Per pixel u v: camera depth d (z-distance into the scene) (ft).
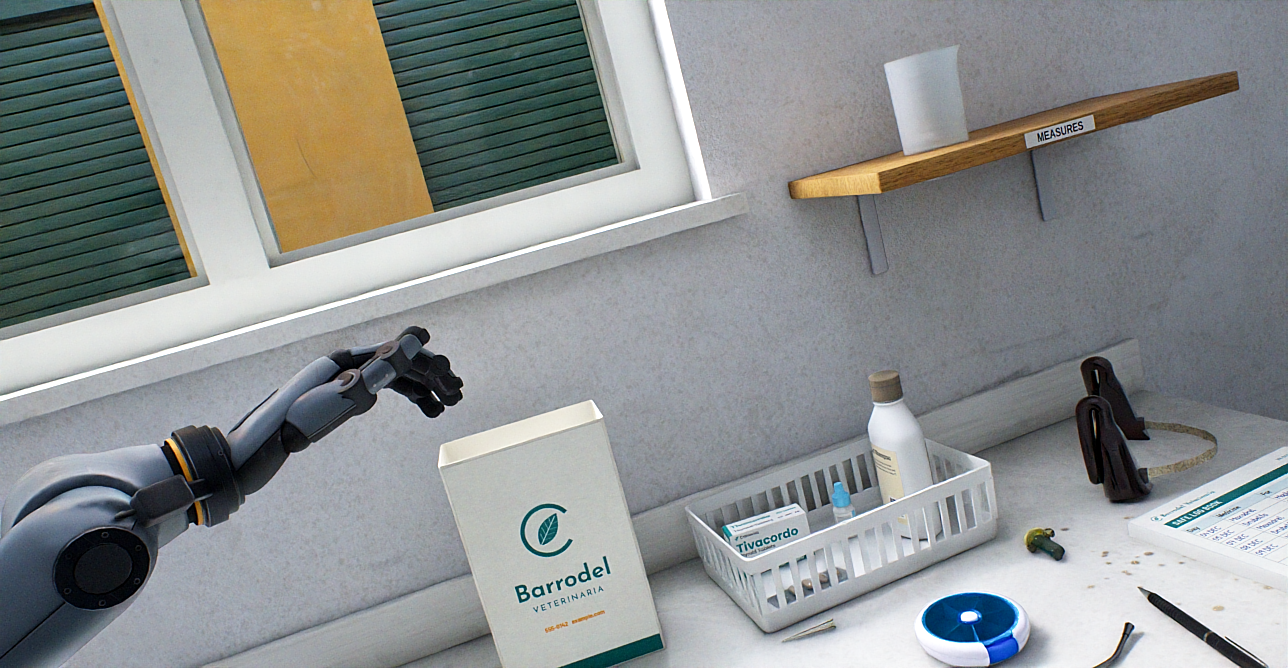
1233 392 3.884
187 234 2.971
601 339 3.138
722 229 3.201
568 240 2.998
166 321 2.945
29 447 2.726
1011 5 3.385
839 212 3.307
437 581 3.095
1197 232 3.732
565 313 3.094
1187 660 2.069
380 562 3.037
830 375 3.378
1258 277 3.843
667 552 3.241
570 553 2.614
